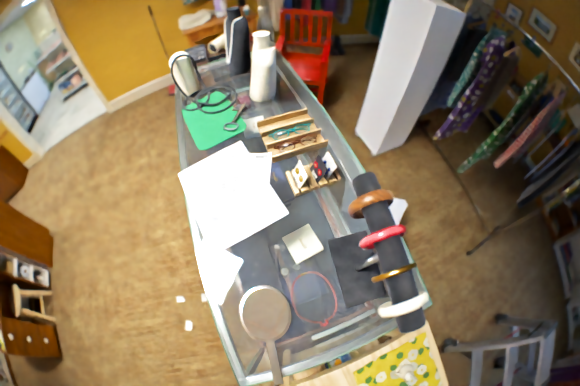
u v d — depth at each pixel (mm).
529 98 642
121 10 1316
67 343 1017
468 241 1394
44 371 757
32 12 1509
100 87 1917
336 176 584
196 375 1061
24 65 2166
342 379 518
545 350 327
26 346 559
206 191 593
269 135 651
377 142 1642
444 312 1174
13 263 851
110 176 1790
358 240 506
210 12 1644
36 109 2581
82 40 1315
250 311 444
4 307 641
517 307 1045
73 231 1527
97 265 1391
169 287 1342
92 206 1645
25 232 1082
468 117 1345
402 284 268
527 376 389
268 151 640
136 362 1060
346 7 1754
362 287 456
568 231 982
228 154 646
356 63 2449
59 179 1829
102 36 1432
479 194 1577
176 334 1192
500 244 1343
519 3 741
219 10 1577
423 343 543
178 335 1189
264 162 628
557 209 1243
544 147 1333
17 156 1701
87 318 1170
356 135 1881
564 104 838
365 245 316
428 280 1298
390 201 349
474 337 1032
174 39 1916
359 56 2541
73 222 1570
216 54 1216
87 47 1420
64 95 2590
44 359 840
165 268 1404
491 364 867
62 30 1044
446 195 1589
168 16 1647
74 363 935
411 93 1173
